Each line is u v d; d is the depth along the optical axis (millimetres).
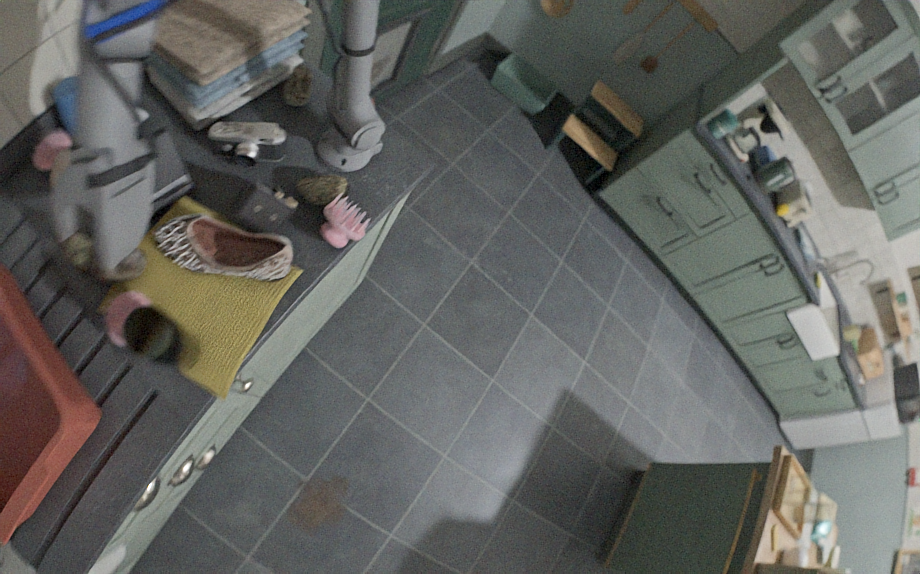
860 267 1784
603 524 1641
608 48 2011
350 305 1523
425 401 1518
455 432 1523
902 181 1088
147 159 305
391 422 1435
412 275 1677
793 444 2599
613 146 2278
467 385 1613
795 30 1081
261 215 534
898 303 1530
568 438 1723
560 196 2227
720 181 1643
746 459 2284
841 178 1567
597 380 1902
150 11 201
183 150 556
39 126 394
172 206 522
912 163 998
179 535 962
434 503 1387
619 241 2325
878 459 1954
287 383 1326
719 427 2232
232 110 607
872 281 1759
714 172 1634
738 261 1932
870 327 1950
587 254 2160
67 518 307
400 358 1536
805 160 1678
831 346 1774
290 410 1298
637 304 2212
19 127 357
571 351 1891
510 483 1537
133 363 432
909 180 1052
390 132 743
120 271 415
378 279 1608
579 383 1849
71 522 305
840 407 2010
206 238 525
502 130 2218
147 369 439
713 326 2471
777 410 2592
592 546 1577
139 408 421
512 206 2041
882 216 1280
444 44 1931
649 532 1421
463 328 1693
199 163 563
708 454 2106
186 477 624
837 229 1775
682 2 1531
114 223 276
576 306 1999
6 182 379
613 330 2058
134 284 463
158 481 442
